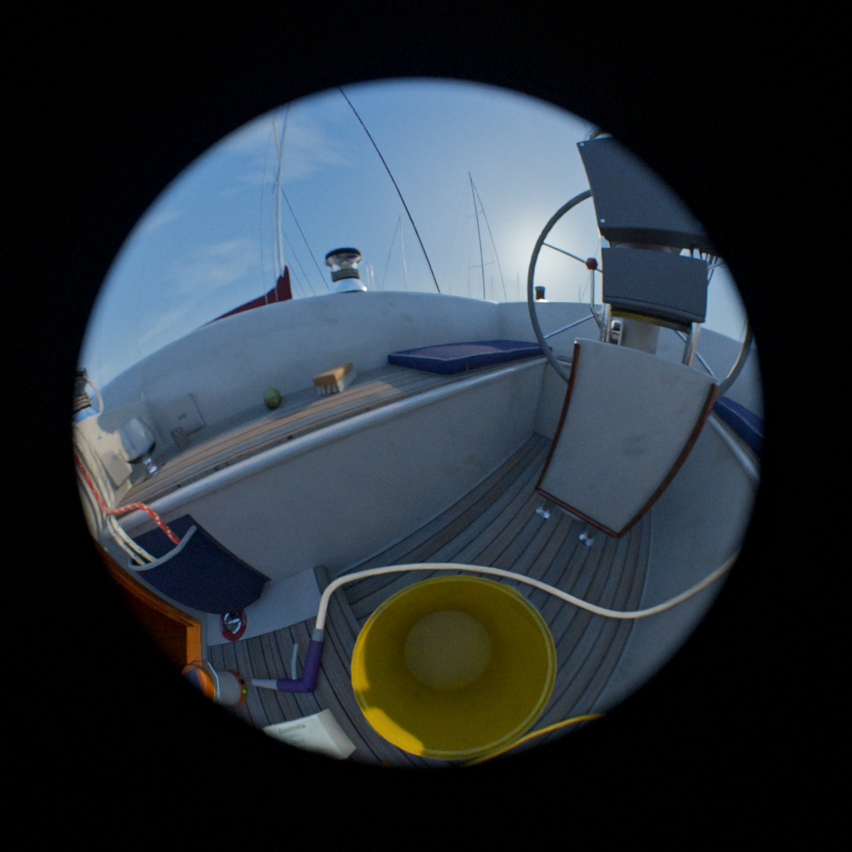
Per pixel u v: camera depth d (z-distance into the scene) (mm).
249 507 228
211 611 123
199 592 110
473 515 568
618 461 267
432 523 560
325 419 298
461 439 525
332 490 327
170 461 195
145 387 192
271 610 227
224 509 197
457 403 457
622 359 214
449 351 506
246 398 443
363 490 375
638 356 184
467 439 545
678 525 166
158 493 112
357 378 556
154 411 224
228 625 143
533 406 839
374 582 390
